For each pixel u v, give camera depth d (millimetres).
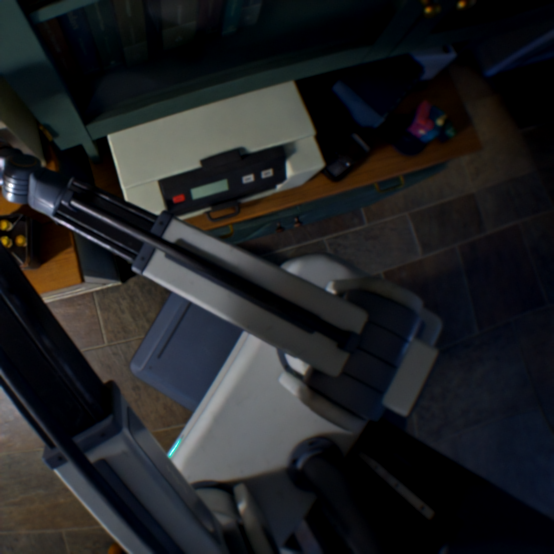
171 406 1575
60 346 367
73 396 350
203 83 461
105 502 320
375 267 1455
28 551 1610
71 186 546
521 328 1230
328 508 377
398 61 652
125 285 1698
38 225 855
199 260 427
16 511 1655
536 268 1246
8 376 314
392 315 357
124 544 354
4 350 350
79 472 319
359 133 689
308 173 726
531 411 1172
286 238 1565
